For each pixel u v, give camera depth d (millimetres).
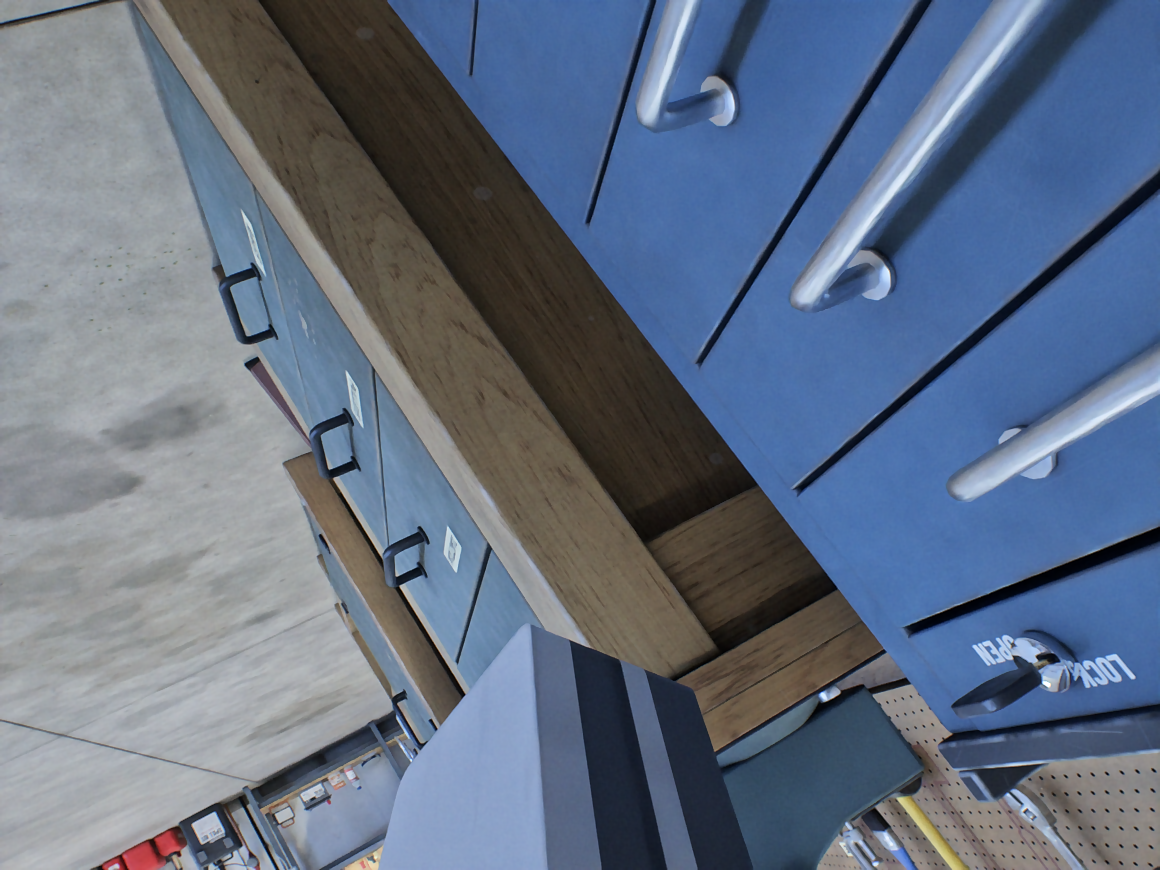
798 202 355
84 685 2777
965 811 1421
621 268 494
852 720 719
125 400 1526
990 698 333
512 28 468
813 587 608
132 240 1203
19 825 4103
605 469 669
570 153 480
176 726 3913
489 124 555
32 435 1482
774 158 350
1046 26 238
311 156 673
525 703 57
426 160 761
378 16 819
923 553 390
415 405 626
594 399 692
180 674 3209
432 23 544
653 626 565
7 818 3858
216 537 2257
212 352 1529
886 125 297
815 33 304
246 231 881
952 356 332
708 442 691
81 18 898
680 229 427
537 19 444
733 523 618
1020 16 200
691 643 565
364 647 3362
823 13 297
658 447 683
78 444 1574
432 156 763
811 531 467
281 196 667
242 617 2972
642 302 501
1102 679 338
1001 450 266
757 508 626
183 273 1313
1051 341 284
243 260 996
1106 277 258
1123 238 248
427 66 803
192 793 5885
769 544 616
